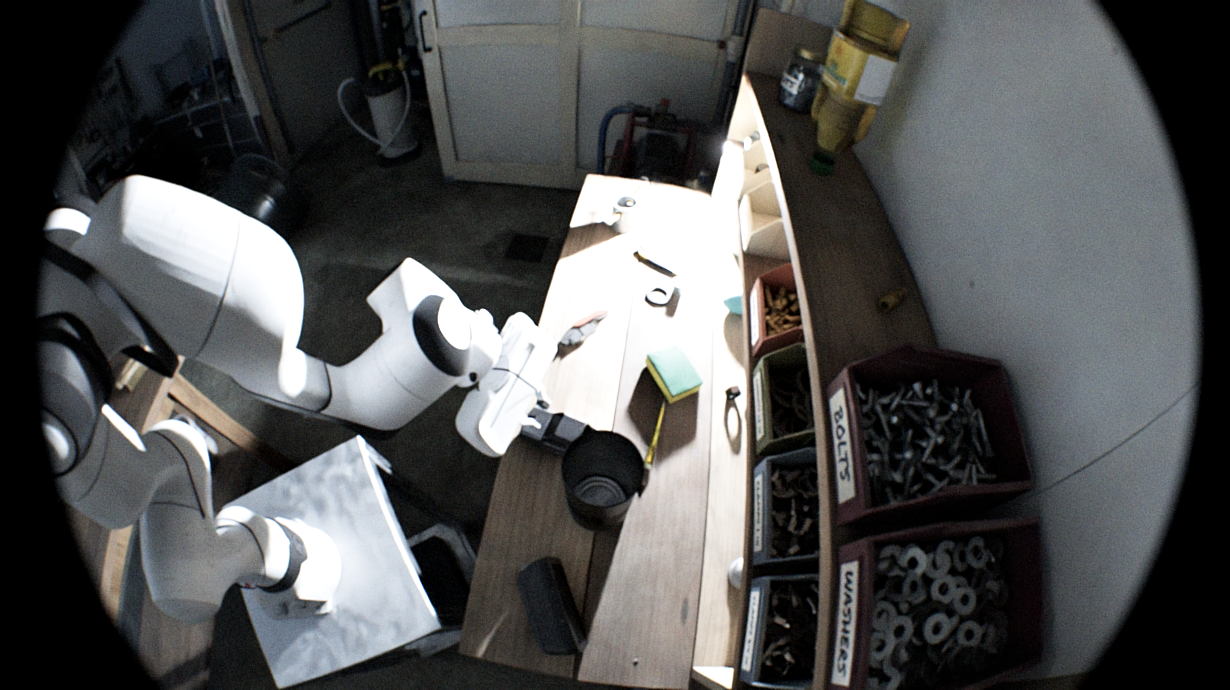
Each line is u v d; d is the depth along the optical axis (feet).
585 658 1.692
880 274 1.491
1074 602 0.432
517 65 6.211
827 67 1.471
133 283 0.405
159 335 0.481
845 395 1.030
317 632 1.562
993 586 0.661
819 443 1.103
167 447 0.874
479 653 1.648
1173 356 0.319
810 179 1.836
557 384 2.591
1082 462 0.572
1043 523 0.650
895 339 1.302
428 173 8.503
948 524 0.662
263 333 0.721
